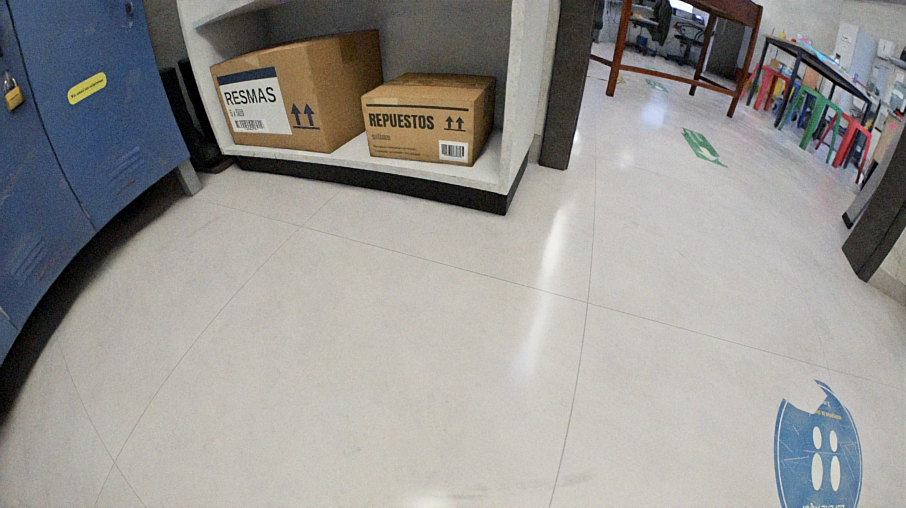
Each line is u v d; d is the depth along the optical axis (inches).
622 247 20.33
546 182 25.97
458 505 10.19
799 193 30.28
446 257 19.49
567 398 13.24
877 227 14.89
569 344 15.21
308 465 10.94
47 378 10.22
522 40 12.64
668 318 16.14
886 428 7.08
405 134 20.00
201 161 29.67
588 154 30.48
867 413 8.82
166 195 26.93
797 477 8.38
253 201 24.55
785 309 16.13
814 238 22.62
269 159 26.60
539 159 27.65
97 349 13.18
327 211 23.03
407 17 21.19
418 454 11.60
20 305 8.44
